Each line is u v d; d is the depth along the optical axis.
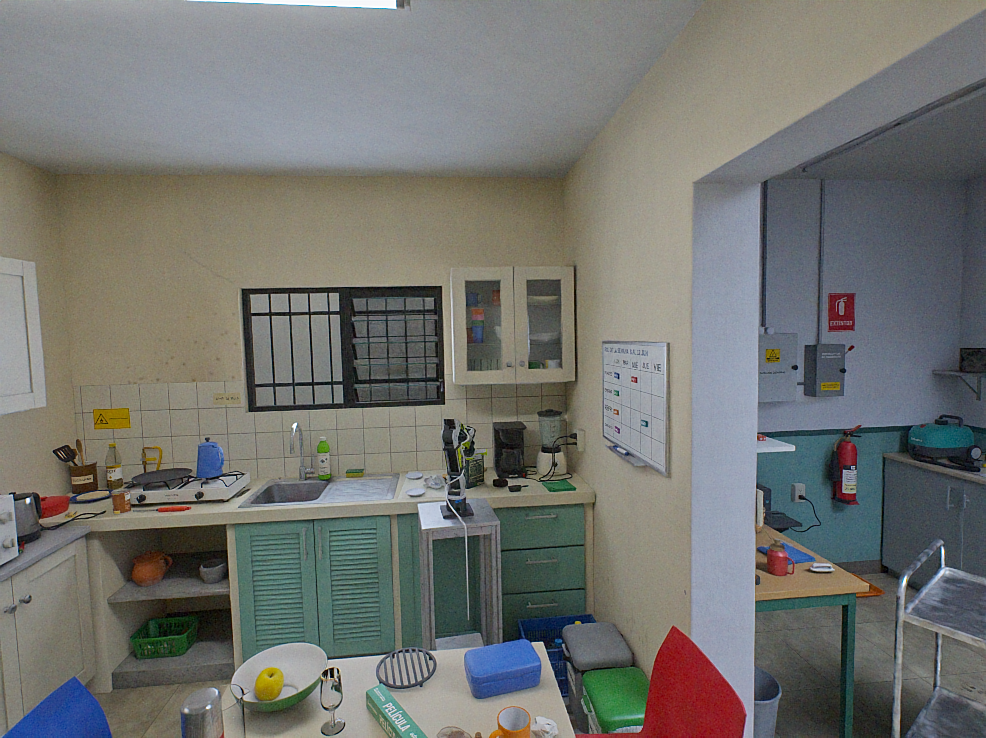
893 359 3.441
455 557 2.643
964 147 2.760
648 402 1.931
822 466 3.438
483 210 3.093
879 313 3.407
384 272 3.057
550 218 3.138
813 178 3.275
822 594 1.822
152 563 2.630
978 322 3.357
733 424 1.642
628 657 2.102
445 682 1.461
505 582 2.671
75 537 2.298
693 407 1.625
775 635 2.856
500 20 1.540
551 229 3.143
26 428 2.587
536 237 3.137
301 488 2.950
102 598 2.486
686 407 1.657
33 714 1.278
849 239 3.350
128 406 2.958
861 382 3.427
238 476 2.852
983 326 3.327
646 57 1.769
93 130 2.267
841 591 1.829
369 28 1.564
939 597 1.833
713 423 1.635
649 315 1.923
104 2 1.415
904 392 3.465
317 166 2.817
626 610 2.268
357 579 2.599
